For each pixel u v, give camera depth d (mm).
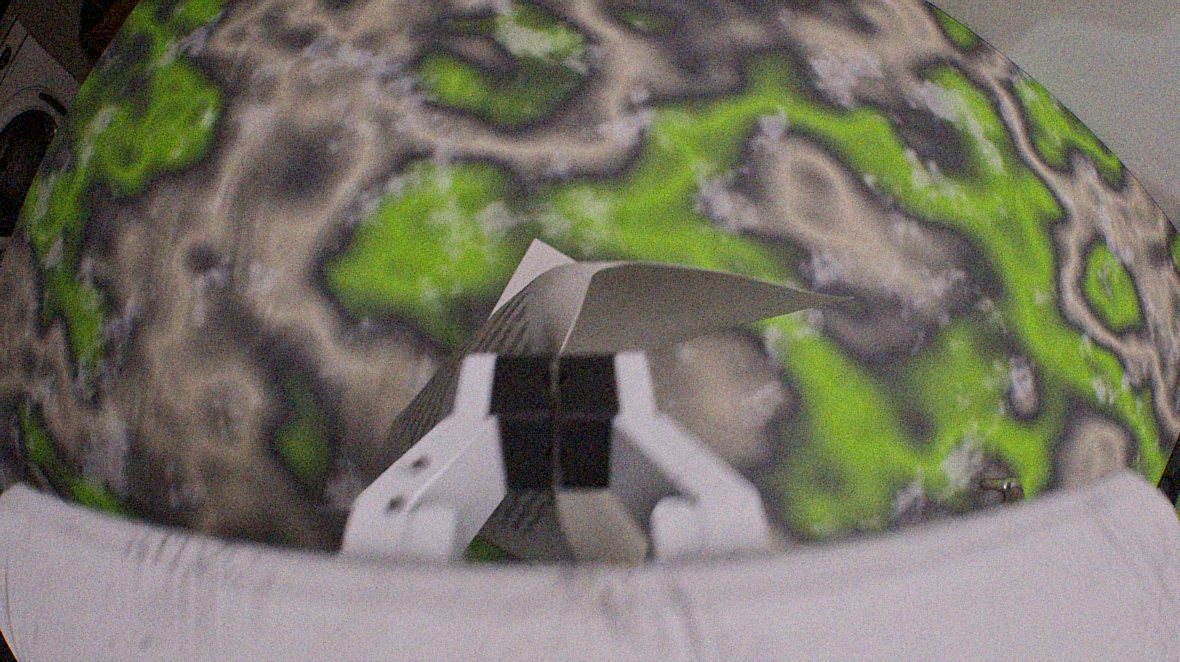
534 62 375
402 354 338
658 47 382
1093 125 395
